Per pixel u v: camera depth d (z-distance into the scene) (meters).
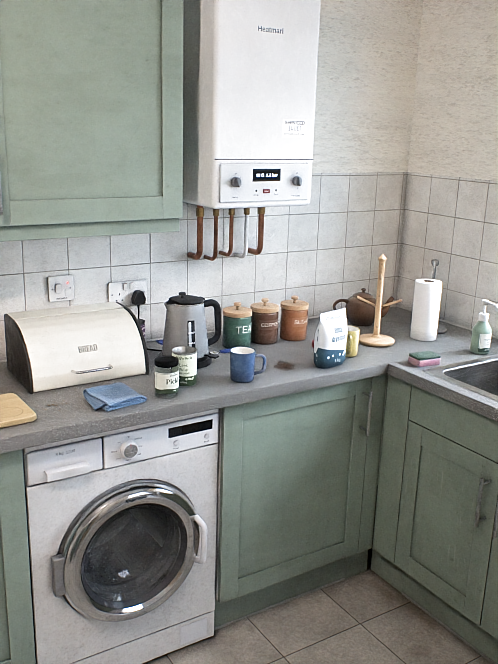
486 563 2.276
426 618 2.599
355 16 2.800
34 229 2.046
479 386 2.551
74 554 2.025
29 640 2.049
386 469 2.627
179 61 2.128
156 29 2.075
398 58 2.964
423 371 2.425
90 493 2.055
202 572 2.354
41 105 1.958
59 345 2.174
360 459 2.596
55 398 2.090
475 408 2.191
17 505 1.924
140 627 2.274
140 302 2.565
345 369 2.420
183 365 2.186
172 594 2.254
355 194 3.013
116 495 2.067
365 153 2.996
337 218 2.994
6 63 1.885
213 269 2.735
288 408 2.352
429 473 2.453
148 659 2.327
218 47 2.209
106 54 2.017
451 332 2.904
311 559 2.591
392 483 2.608
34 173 1.993
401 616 2.606
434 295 2.722
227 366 2.412
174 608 2.329
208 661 2.358
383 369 2.493
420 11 2.964
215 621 2.497
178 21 2.096
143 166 2.158
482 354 2.622
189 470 2.222
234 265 2.781
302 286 2.985
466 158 2.869
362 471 2.618
